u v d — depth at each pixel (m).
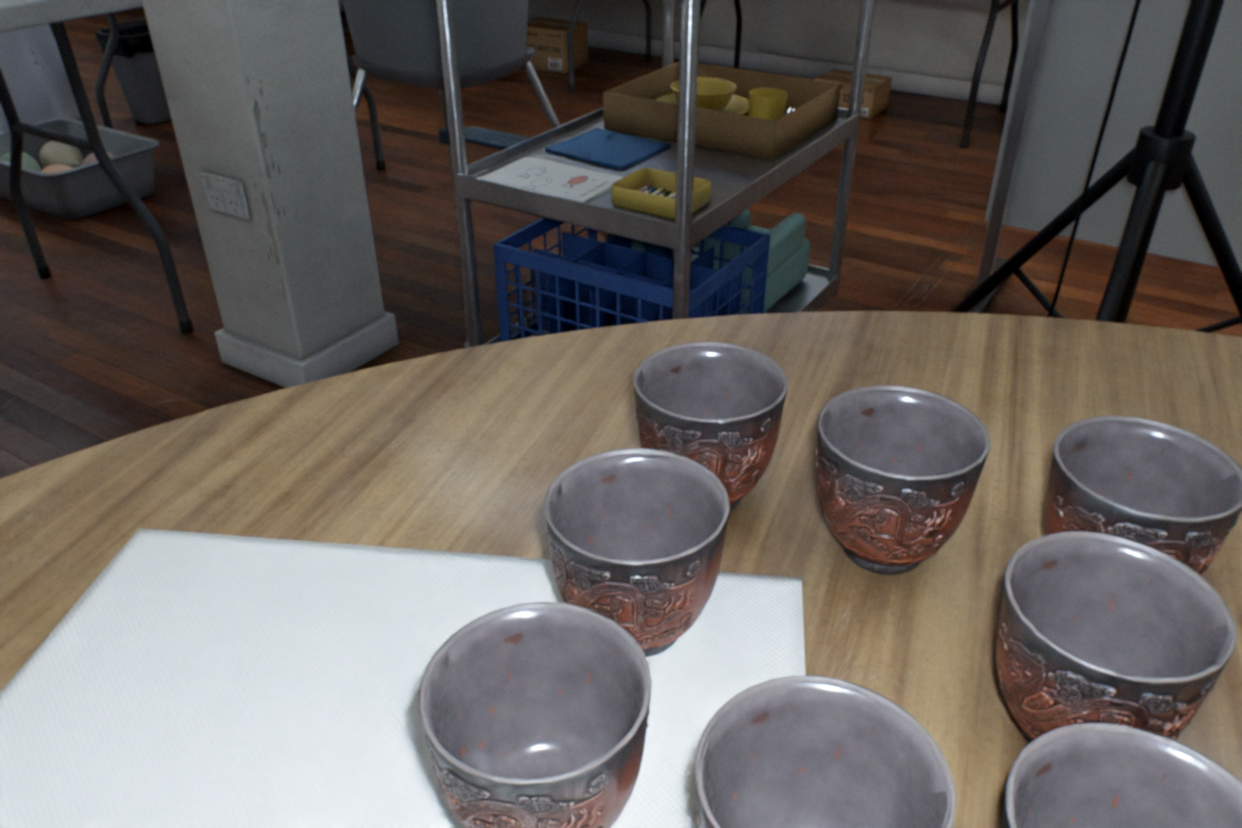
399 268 2.537
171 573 0.463
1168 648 0.366
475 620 0.338
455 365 0.626
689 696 0.398
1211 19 1.409
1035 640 0.332
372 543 0.480
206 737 0.383
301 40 1.755
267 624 0.435
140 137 2.990
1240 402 0.578
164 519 0.498
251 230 1.866
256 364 2.048
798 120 1.773
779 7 4.139
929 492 0.409
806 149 1.728
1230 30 1.863
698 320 0.674
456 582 0.456
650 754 0.374
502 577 0.458
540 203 1.543
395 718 0.390
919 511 0.415
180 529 0.491
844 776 0.327
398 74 2.106
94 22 5.196
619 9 4.545
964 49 3.825
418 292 2.416
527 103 3.862
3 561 0.473
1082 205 1.639
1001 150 2.186
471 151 3.353
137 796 0.361
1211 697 0.394
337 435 0.561
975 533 0.481
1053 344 0.640
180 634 0.430
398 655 0.418
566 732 0.362
